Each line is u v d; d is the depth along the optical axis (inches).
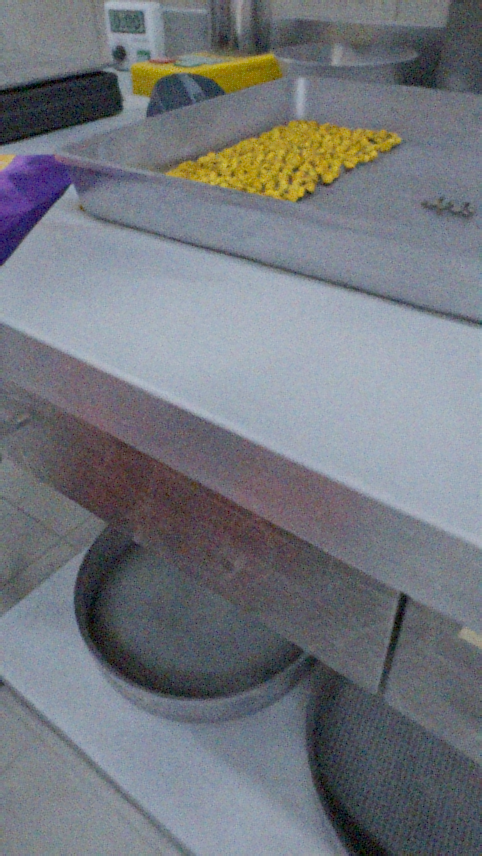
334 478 7.87
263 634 37.64
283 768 31.74
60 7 38.16
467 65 20.99
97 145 15.29
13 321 11.12
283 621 12.99
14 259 13.22
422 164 18.05
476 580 7.23
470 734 10.96
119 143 15.82
